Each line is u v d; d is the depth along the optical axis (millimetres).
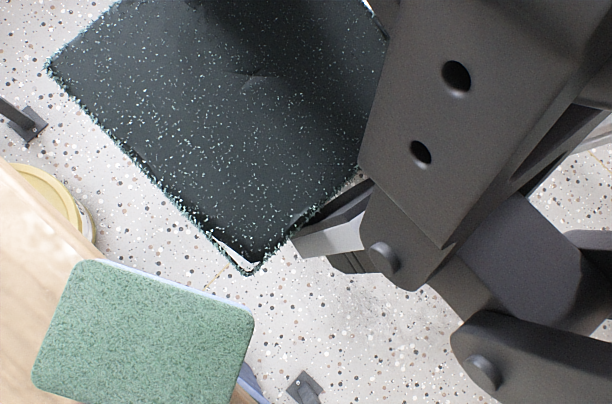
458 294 69
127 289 242
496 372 61
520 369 56
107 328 239
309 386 1035
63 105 1068
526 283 63
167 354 240
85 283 240
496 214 67
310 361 1065
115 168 1065
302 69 86
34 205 274
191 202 82
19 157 1043
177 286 255
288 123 85
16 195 273
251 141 84
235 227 83
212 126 83
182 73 83
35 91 1064
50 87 1069
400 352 1090
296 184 85
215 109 84
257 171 84
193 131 83
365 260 90
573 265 64
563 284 63
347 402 1064
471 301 67
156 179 82
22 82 1063
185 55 84
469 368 64
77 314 238
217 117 84
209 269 1063
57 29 1086
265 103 85
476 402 1097
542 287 63
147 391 237
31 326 265
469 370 64
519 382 58
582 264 64
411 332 1099
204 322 244
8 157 1041
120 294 241
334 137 86
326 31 87
